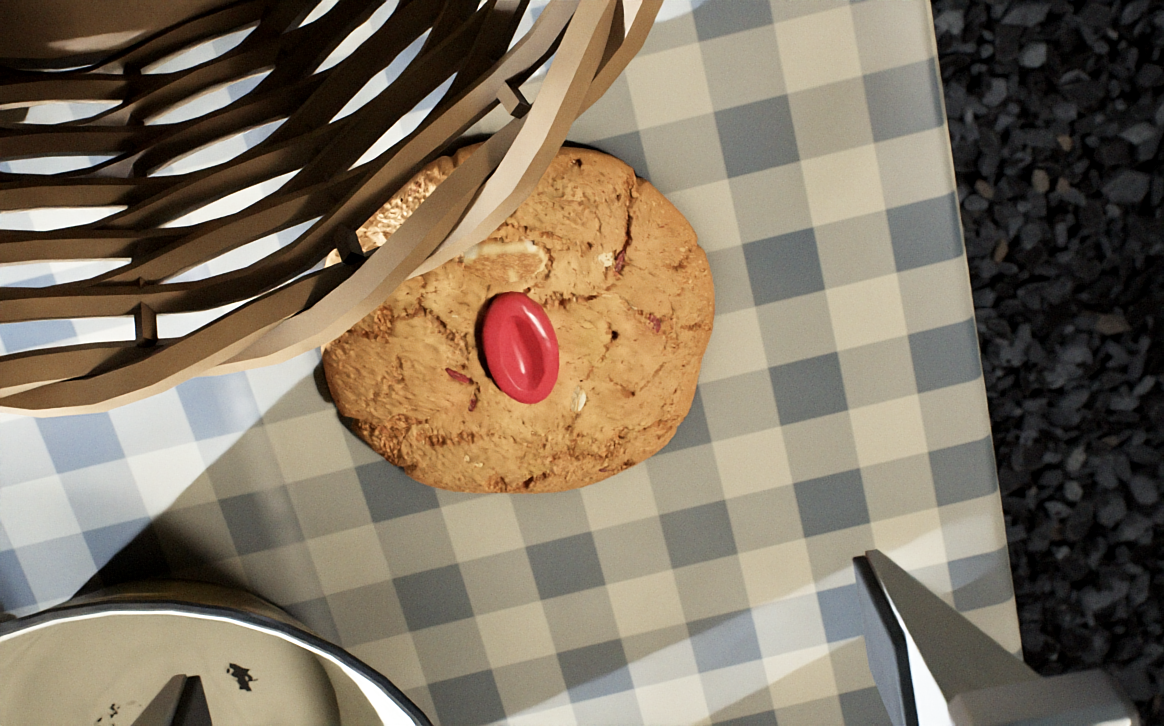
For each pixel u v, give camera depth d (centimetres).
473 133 46.7
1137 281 135.6
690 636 53.8
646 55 46.2
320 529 51.3
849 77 46.8
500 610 53.0
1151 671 152.0
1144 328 138.1
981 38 129.3
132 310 40.3
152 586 49.0
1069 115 129.7
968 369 50.7
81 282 40.9
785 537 52.6
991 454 52.1
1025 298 135.8
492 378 47.9
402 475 50.8
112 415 49.4
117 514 50.7
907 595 28.0
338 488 50.8
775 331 49.8
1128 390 139.3
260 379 49.2
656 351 48.2
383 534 51.6
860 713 55.5
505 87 38.5
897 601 27.8
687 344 48.5
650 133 47.1
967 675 25.0
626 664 54.1
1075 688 23.2
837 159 47.8
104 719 53.0
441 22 40.2
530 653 53.7
